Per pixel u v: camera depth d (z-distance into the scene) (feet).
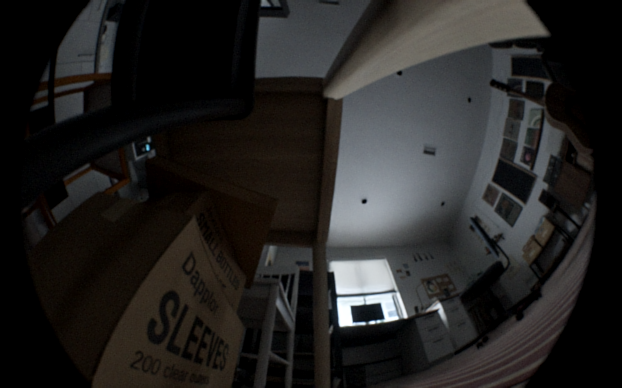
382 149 8.392
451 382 0.488
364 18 0.251
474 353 1.191
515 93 1.372
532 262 2.715
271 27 5.531
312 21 5.383
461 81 5.915
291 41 5.945
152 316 0.246
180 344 0.318
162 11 0.460
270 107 1.716
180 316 0.365
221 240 1.040
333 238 11.353
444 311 4.873
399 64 0.314
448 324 4.268
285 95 1.653
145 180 5.271
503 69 3.889
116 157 1.380
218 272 0.937
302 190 2.196
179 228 0.433
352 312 6.716
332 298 3.887
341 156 8.679
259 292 1.680
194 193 0.921
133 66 0.174
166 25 0.545
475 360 0.698
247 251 1.199
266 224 1.065
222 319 0.688
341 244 11.624
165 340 0.260
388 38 0.198
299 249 11.499
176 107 0.347
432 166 8.657
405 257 10.600
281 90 1.409
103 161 1.392
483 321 4.611
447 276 8.439
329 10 5.017
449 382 0.516
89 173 2.000
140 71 0.690
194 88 0.832
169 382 0.183
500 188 6.256
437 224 10.799
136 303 0.207
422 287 8.151
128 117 0.198
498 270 2.020
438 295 7.332
